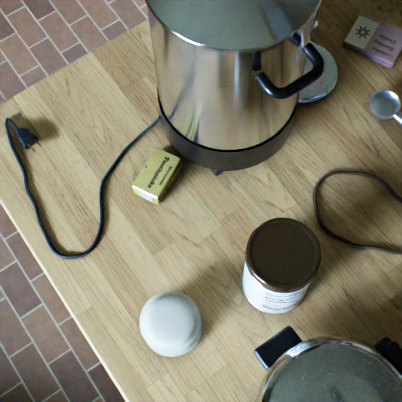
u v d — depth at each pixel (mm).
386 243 1052
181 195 1085
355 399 864
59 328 1929
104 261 1046
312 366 883
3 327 1932
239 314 1013
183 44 796
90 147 1118
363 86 1156
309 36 854
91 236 1061
